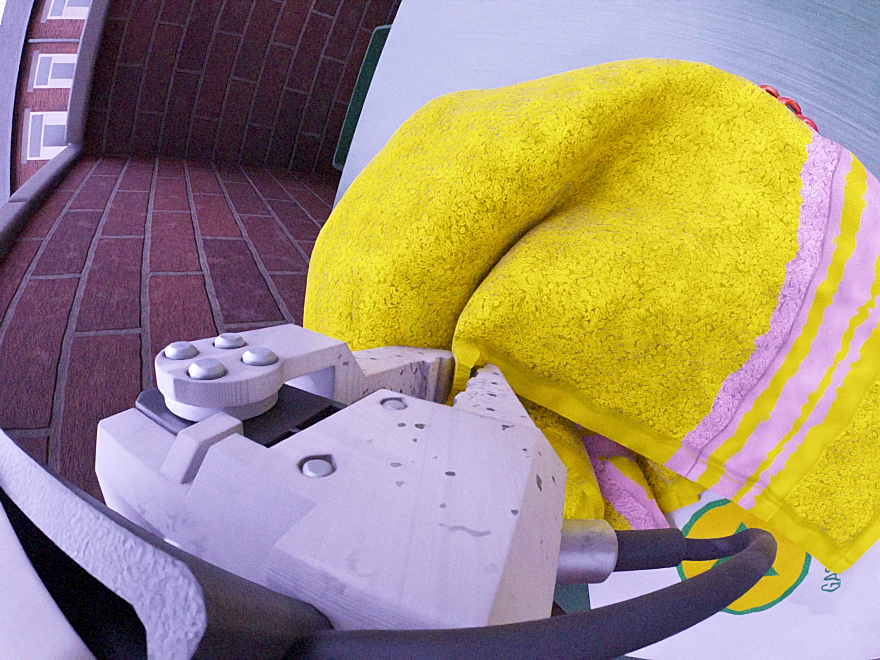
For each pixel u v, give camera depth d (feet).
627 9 0.415
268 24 2.357
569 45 0.502
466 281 0.408
